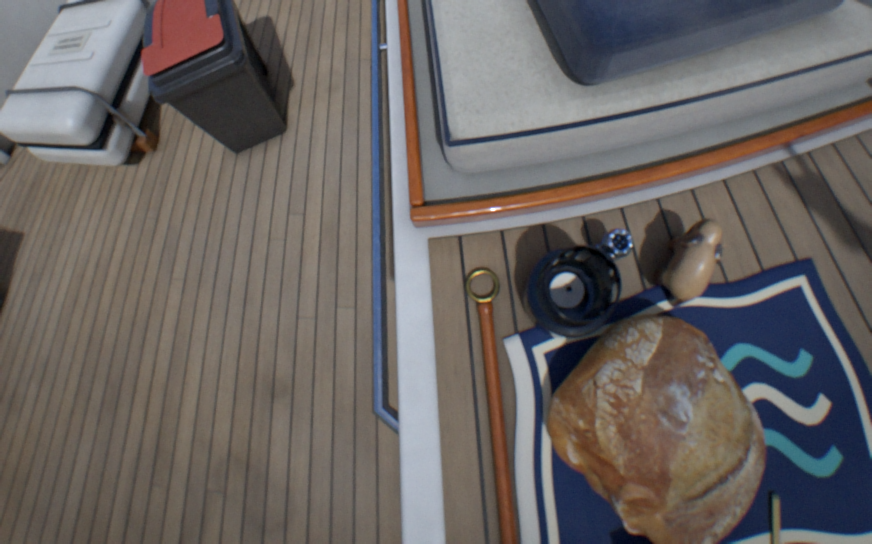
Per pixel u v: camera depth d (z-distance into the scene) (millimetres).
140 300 906
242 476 574
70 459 584
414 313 384
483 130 416
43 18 1523
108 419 663
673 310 310
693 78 388
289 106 1343
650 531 160
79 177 1246
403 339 364
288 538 478
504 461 245
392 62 657
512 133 409
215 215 1088
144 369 762
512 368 313
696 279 277
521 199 422
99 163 1137
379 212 559
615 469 189
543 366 309
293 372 747
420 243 444
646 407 208
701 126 423
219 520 505
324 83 1388
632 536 180
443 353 342
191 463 594
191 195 1147
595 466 201
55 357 777
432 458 268
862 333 221
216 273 955
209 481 565
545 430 264
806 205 330
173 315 872
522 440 261
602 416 220
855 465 157
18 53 1425
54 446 603
